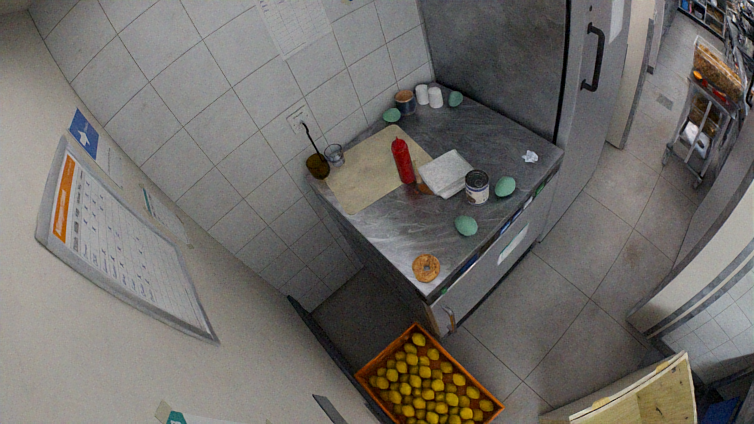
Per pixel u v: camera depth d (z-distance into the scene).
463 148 1.251
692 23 2.881
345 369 1.471
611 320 1.517
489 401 1.327
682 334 1.067
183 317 0.559
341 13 1.049
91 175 0.511
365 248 1.347
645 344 1.362
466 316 1.616
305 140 1.291
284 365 0.891
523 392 1.470
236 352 0.676
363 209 1.208
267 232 1.431
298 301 1.871
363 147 1.373
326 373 1.217
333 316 1.972
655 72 2.424
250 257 1.443
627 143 2.089
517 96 1.170
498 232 1.115
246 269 1.403
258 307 1.130
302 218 1.525
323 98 1.229
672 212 1.699
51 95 0.428
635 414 1.151
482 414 1.302
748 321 0.575
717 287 0.756
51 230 0.291
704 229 1.075
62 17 0.416
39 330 0.178
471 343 1.693
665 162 1.847
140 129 0.825
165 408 0.313
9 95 0.229
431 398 1.371
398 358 1.542
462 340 1.715
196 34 0.782
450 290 1.113
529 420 1.376
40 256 0.243
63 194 0.367
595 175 2.029
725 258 0.676
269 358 0.832
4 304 0.132
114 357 0.293
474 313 1.780
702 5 2.440
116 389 0.253
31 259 0.220
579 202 1.960
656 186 1.837
